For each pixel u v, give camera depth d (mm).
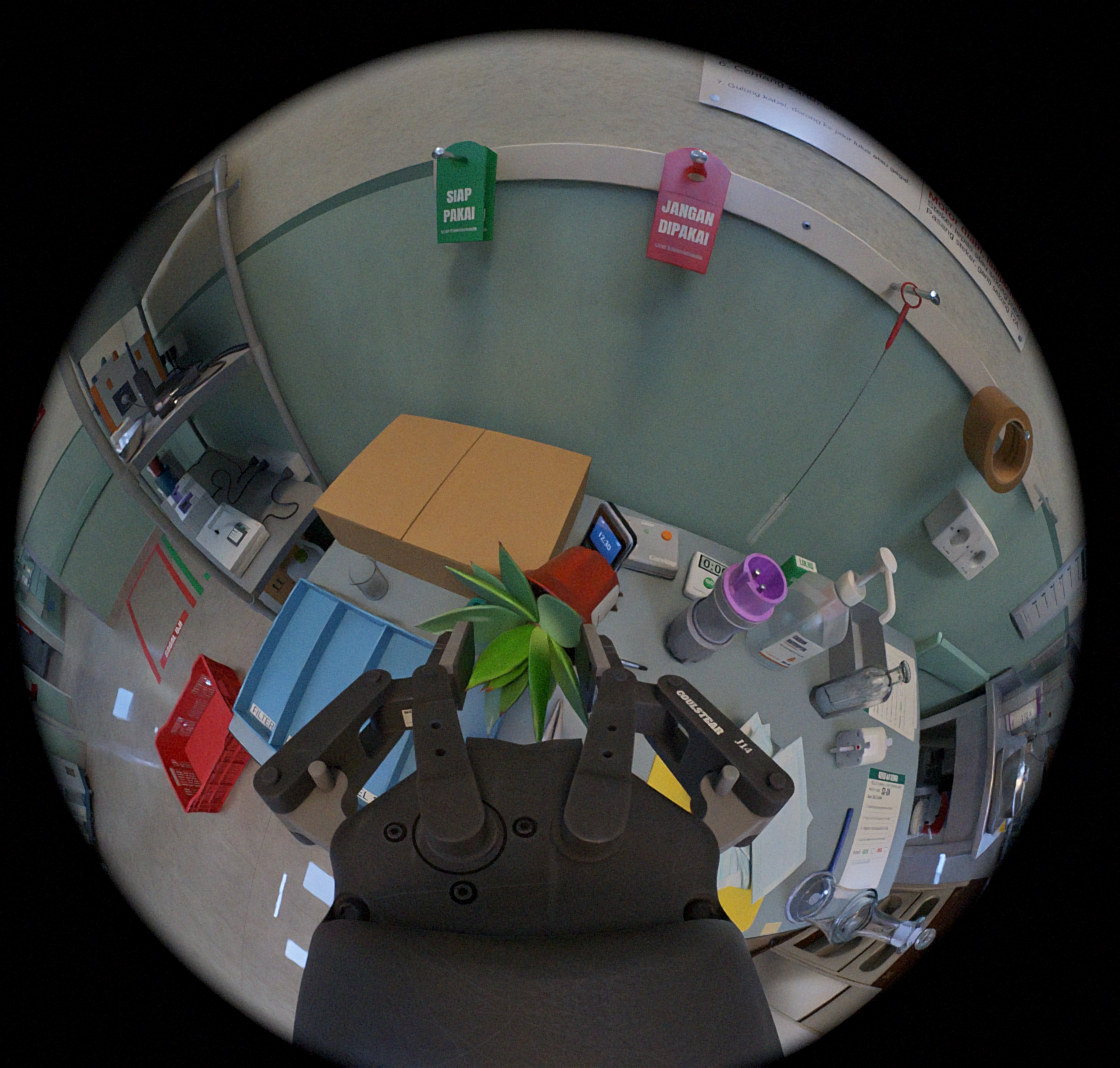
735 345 234
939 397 127
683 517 452
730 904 190
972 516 150
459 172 124
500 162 129
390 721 91
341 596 357
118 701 572
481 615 157
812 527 358
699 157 68
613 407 352
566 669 142
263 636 1046
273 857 580
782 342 207
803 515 352
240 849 537
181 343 356
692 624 294
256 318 325
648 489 437
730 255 162
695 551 433
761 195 95
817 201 70
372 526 312
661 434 358
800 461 297
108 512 651
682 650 319
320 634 302
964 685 345
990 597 195
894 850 167
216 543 569
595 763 63
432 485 345
